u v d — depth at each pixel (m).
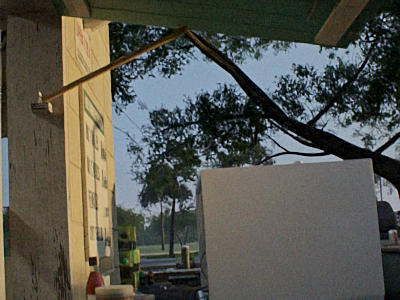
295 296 3.350
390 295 4.591
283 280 3.363
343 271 3.376
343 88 15.259
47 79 2.035
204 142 16.133
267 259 3.380
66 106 2.056
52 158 1.993
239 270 3.369
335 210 3.429
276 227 3.409
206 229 3.401
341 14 1.716
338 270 3.376
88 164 2.346
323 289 3.358
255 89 15.289
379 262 3.386
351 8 1.665
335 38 1.914
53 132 2.007
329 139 14.352
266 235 3.401
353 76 15.393
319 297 3.351
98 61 3.006
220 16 1.900
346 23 1.778
